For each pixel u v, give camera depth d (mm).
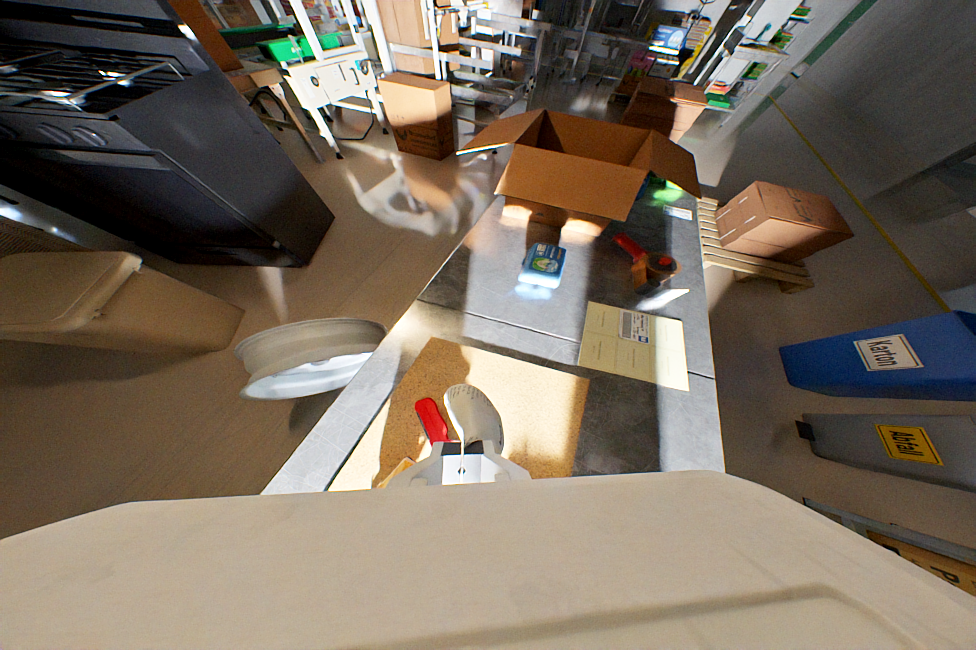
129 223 1069
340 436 373
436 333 485
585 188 508
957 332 891
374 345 890
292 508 58
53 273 765
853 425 1054
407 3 1707
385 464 356
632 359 490
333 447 364
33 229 945
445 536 51
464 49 4719
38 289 731
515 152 518
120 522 53
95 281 764
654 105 2058
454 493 65
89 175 837
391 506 59
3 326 666
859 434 1027
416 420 392
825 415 1153
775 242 1599
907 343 992
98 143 724
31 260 784
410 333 480
